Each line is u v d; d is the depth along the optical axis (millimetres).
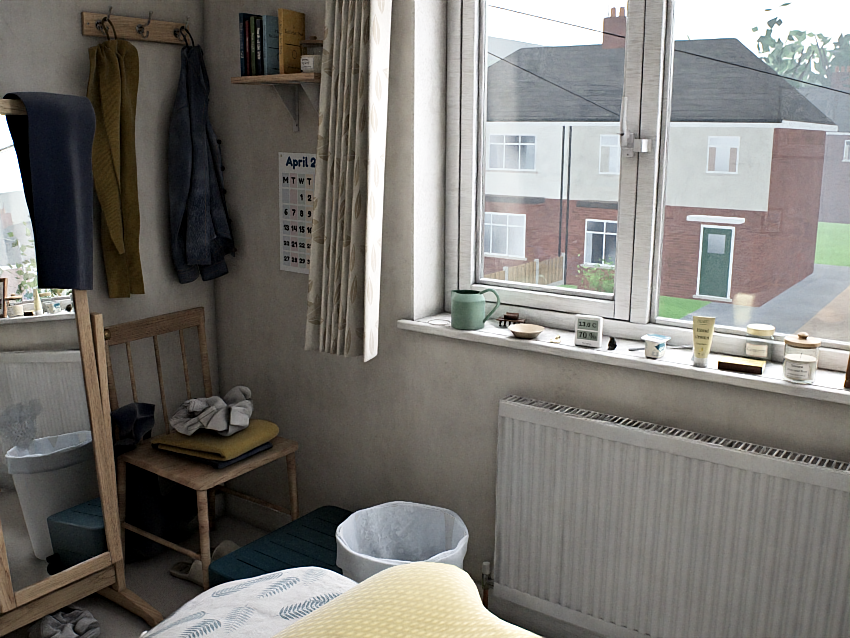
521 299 2546
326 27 2353
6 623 2295
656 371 2125
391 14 2448
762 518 1959
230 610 1445
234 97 2882
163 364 2962
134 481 2791
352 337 2415
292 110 2714
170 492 2917
